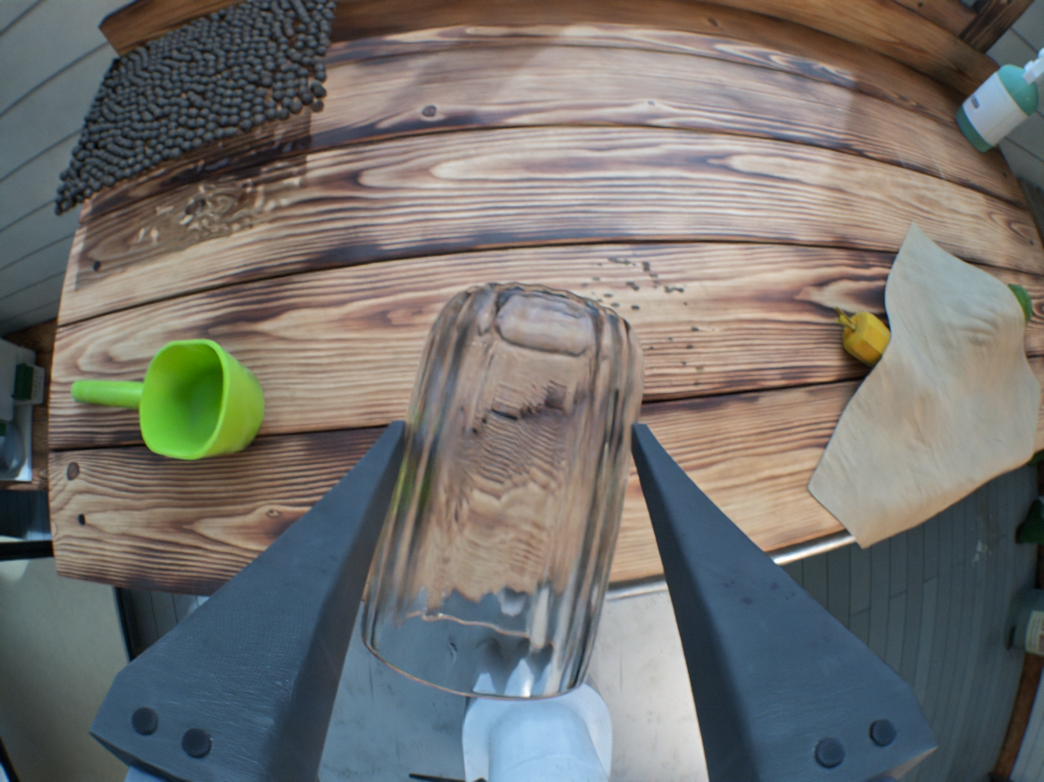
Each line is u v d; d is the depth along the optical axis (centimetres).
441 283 30.4
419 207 31.3
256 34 26.4
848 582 110.4
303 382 29.1
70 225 58.8
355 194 31.4
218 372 27.4
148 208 31.1
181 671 5.0
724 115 33.9
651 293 30.8
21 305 77.6
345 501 9.4
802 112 34.7
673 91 34.1
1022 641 93.9
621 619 43.0
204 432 27.3
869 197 33.5
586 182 32.1
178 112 25.3
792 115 34.5
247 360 29.2
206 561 26.8
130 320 29.4
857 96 36.0
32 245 58.7
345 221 31.0
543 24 35.1
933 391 28.5
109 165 24.2
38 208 50.3
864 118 35.4
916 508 29.0
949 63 35.2
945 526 113.7
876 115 35.7
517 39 34.6
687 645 7.4
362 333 29.7
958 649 105.7
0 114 28.4
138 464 27.6
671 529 9.0
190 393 27.6
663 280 30.9
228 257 30.4
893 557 111.8
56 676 75.3
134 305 29.8
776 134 33.9
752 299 31.0
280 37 26.3
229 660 5.4
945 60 35.0
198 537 27.0
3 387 72.8
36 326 88.2
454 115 32.8
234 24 26.7
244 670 5.3
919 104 37.2
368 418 28.8
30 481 81.2
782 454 29.2
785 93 35.0
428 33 34.6
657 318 30.5
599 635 42.6
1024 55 26.9
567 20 35.4
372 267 30.5
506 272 30.7
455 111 32.8
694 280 31.0
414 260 30.7
